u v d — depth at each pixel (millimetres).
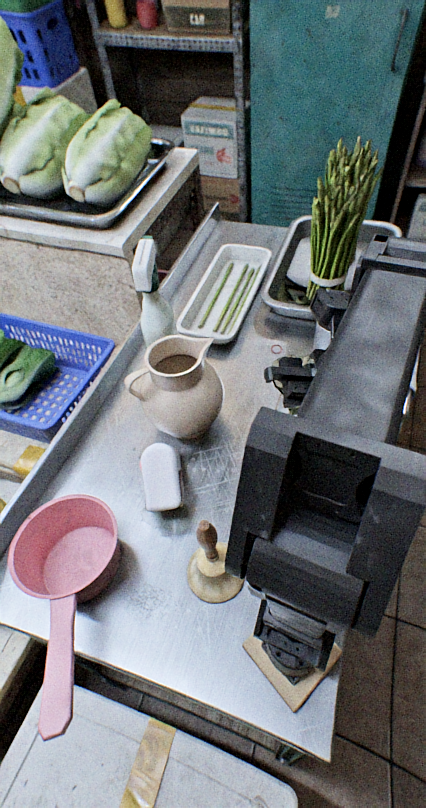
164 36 2053
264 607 488
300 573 240
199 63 2357
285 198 2236
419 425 1695
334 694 542
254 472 228
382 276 340
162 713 1190
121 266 961
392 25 1676
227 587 607
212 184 2518
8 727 1206
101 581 596
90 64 2541
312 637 441
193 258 1117
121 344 876
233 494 710
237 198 2541
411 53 1725
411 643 1254
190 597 618
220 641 582
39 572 638
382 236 390
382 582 221
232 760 726
